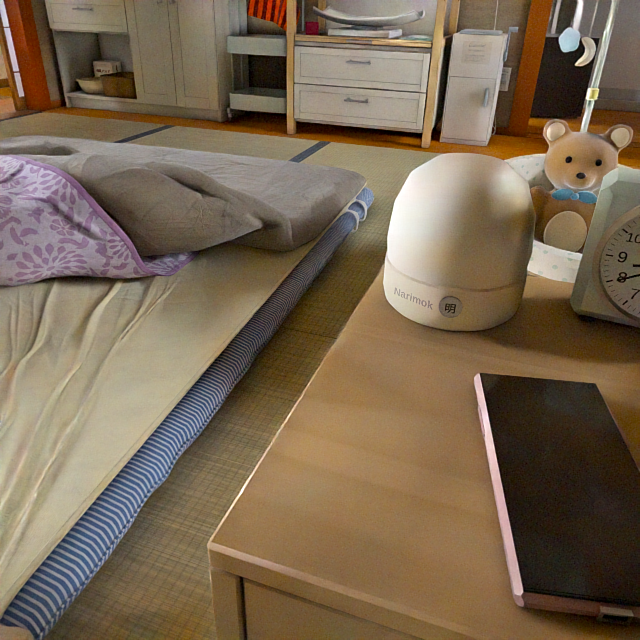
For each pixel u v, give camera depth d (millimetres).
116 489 788
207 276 1351
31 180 1267
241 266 1406
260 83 3647
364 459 286
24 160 1332
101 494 776
